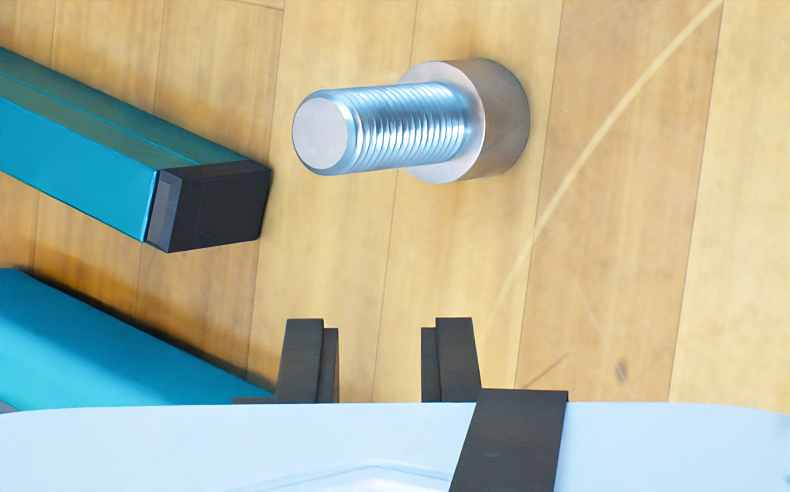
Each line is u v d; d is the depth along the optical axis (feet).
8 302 1.962
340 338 1.849
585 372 1.699
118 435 0.672
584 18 1.676
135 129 1.900
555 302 1.711
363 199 1.822
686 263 1.636
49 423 0.685
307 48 1.848
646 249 1.657
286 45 1.862
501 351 1.747
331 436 0.667
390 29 1.792
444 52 1.760
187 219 1.802
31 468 0.646
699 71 1.617
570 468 0.640
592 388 1.696
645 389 1.666
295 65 1.857
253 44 1.885
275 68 1.871
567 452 0.654
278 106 1.872
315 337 0.911
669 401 1.654
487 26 1.732
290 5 1.856
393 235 1.806
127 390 1.820
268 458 0.648
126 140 1.858
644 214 1.656
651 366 1.661
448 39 1.757
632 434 0.671
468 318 0.938
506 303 1.740
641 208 1.657
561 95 1.694
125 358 1.882
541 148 1.709
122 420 0.686
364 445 0.659
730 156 1.606
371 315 1.826
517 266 1.731
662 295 1.651
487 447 0.634
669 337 1.650
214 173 1.818
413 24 1.777
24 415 0.693
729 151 1.606
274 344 1.895
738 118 1.600
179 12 1.936
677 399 1.649
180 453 0.654
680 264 1.639
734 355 1.616
